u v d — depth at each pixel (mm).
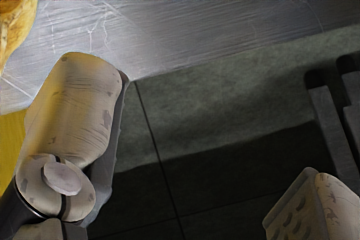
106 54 472
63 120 159
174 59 485
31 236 139
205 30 473
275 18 476
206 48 483
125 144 2007
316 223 178
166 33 469
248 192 2238
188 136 2028
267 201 2284
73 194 144
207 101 1950
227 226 2337
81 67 172
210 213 2277
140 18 457
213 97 1943
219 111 1982
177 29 468
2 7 407
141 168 2084
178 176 2134
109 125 164
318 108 1877
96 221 2210
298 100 2005
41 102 173
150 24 462
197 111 1968
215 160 2114
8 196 144
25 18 433
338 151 1819
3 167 914
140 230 2275
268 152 2129
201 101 1946
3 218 144
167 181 2141
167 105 1935
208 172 2144
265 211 2317
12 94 481
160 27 465
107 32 460
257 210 2307
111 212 2193
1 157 914
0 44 396
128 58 477
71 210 142
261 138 2084
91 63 175
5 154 942
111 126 165
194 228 2315
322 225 177
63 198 142
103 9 448
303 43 1868
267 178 2209
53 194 141
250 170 2170
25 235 139
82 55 177
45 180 143
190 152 2073
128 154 2036
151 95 1901
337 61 1917
